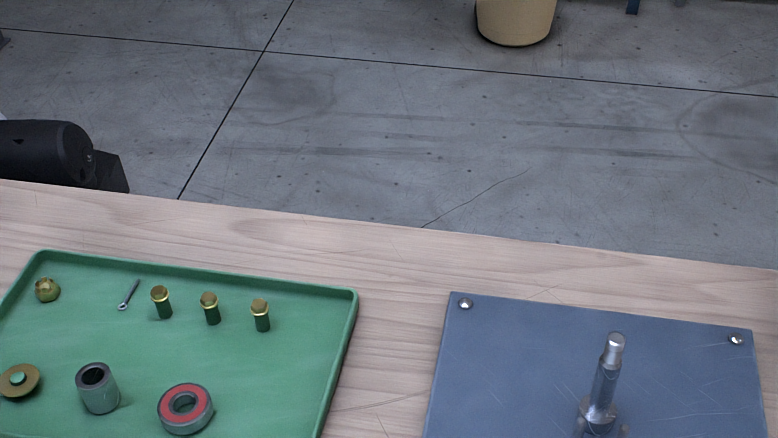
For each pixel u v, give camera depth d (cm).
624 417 49.4
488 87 232.4
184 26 259.8
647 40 249.3
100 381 49.5
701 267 59.6
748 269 59.4
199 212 64.8
